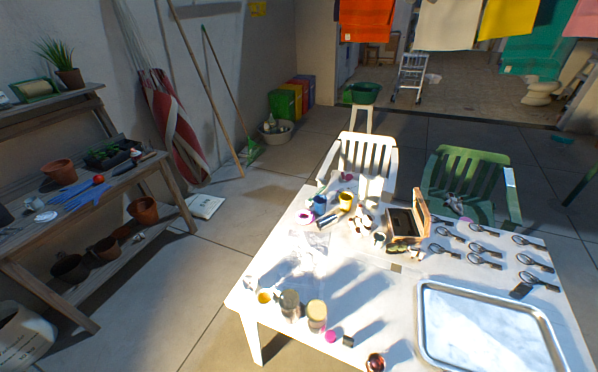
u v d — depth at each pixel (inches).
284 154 125.80
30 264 61.08
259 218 90.32
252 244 80.99
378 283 38.86
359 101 125.55
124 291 69.63
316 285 38.99
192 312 64.19
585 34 63.54
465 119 149.95
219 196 101.26
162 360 55.89
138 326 61.96
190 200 94.92
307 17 149.77
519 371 29.25
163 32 79.18
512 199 55.85
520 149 120.56
